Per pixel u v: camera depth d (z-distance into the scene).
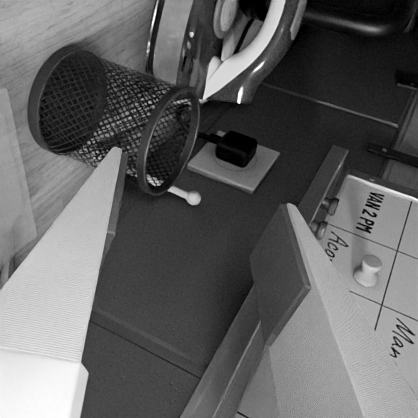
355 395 0.086
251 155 0.550
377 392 0.088
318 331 0.102
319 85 0.740
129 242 0.464
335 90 0.733
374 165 0.599
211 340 0.394
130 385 0.361
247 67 0.457
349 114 0.690
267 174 0.564
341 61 0.809
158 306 0.413
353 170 0.554
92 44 0.389
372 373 0.092
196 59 0.457
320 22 0.539
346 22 0.529
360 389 0.087
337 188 0.526
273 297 0.122
